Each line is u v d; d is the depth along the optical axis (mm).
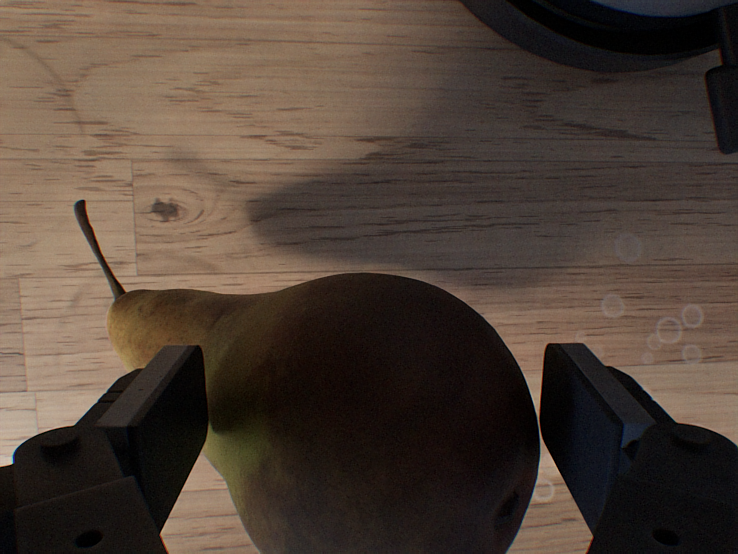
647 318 255
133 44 215
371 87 229
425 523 103
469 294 243
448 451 103
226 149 224
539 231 244
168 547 239
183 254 226
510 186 240
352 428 104
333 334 113
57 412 227
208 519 240
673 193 250
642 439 85
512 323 247
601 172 245
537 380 252
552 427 122
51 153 216
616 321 253
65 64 213
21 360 223
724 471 77
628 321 254
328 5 223
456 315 120
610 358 255
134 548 57
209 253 228
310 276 234
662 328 257
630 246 250
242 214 228
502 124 237
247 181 226
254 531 118
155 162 221
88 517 62
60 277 221
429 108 232
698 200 252
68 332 224
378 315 115
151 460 98
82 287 223
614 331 254
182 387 114
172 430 108
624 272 251
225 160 224
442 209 238
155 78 218
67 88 214
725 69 204
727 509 62
